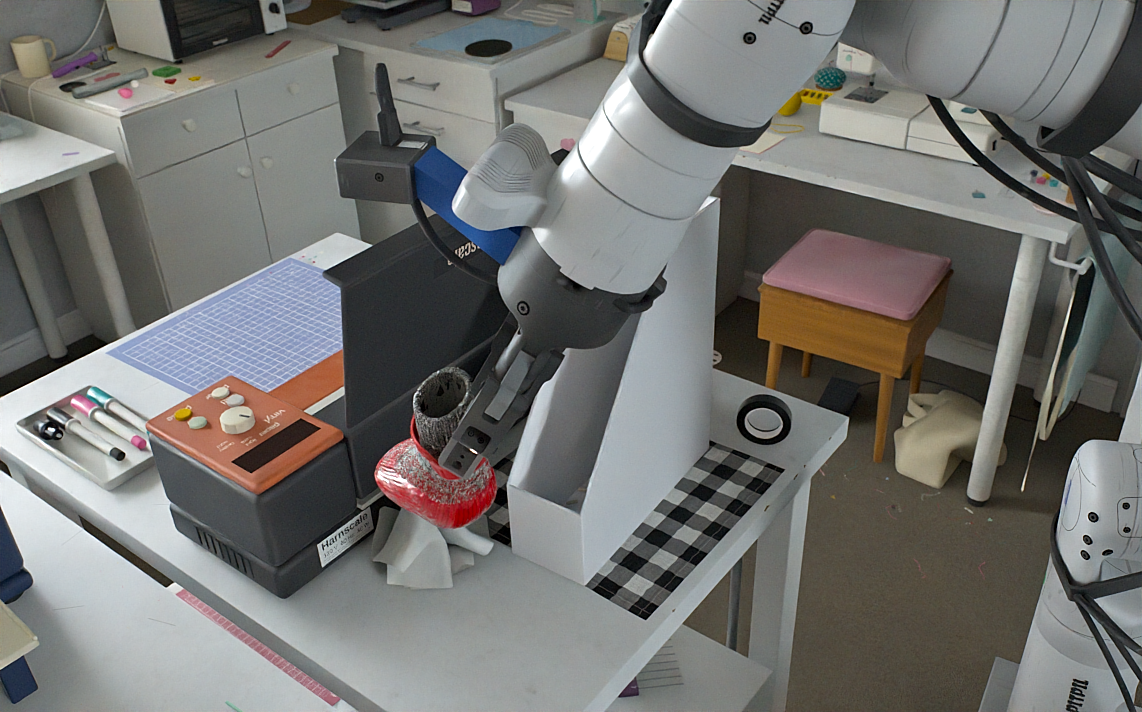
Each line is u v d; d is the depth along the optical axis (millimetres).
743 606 2229
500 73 2751
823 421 1257
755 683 1442
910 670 2074
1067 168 494
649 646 991
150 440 1050
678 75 462
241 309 1528
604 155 504
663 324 1024
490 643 985
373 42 2959
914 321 2385
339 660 974
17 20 2818
